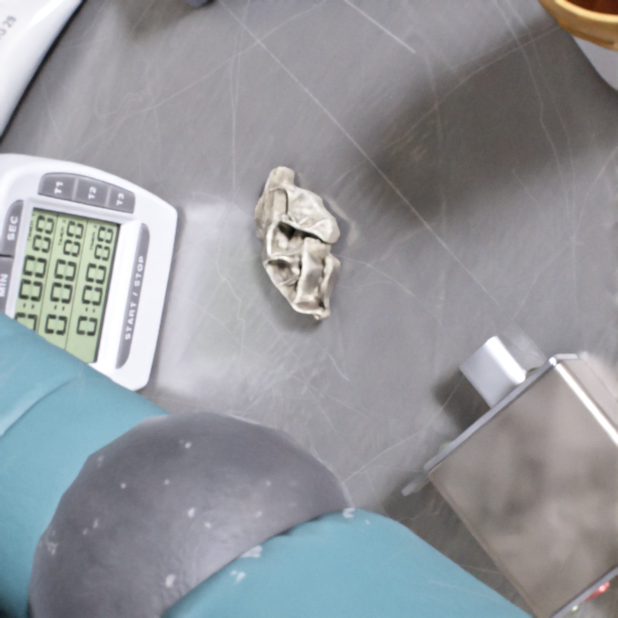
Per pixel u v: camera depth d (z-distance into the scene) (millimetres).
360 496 328
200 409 349
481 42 319
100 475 69
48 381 77
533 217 312
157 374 355
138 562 66
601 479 273
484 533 283
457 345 319
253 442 72
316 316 324
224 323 346
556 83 310
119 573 66
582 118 307
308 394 335
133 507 68
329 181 335
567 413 276
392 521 71
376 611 60
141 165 359
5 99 361
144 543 67
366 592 61
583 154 307
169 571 65
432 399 321
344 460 330
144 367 349
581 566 274
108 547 67
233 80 348
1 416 75
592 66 307
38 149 375
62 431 74
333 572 63
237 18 348
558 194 309
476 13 320
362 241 331
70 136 370
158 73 358
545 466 278
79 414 75
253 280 343
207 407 348
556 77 311
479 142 318
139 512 67
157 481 68
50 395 76
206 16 353
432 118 324
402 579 63
